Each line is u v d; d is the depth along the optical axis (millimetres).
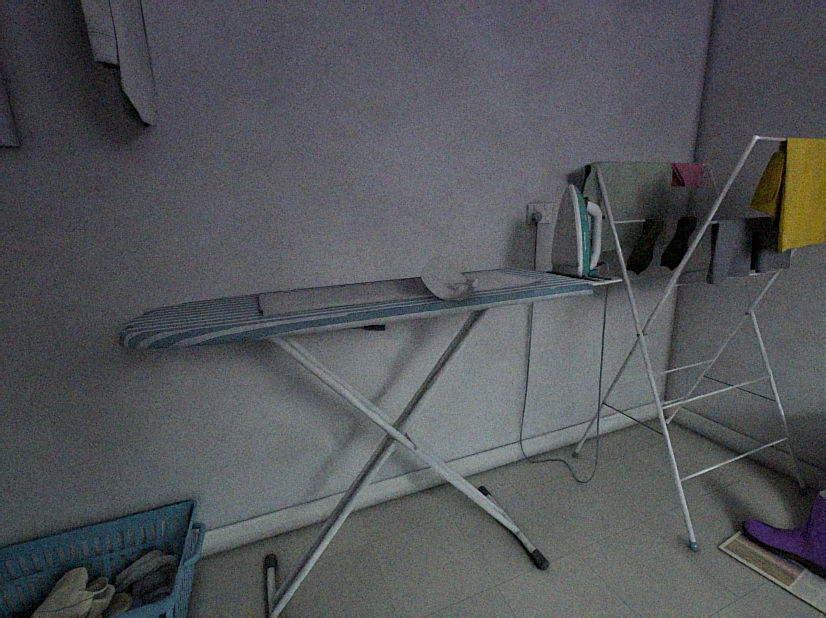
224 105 1068
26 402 1043
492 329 1555
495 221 1457
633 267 1497
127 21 814
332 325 795
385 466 1503
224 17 1028
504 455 1704
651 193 1553
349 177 1230
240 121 1090
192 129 1053
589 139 1536
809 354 1472
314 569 1241
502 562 1240
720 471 1620
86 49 942
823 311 1420
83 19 929
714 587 1133
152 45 985
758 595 1105
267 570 1220
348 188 1236
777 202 1075
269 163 1138
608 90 1521
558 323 1676
